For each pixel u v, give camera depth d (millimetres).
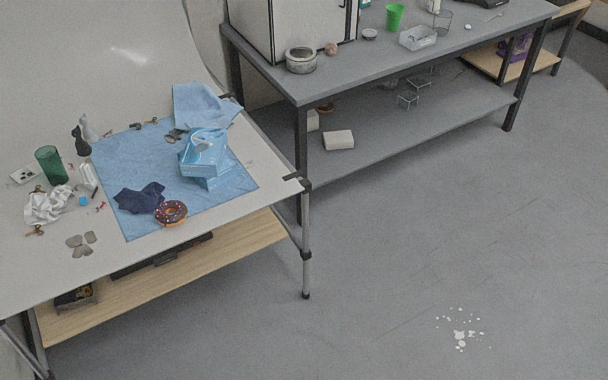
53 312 1713
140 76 2025
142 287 1785
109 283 1798
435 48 2132
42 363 1593
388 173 2681
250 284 2176
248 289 2158
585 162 2742
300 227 2409
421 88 2837
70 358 1934
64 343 1979
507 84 3294
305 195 1674
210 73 2136
